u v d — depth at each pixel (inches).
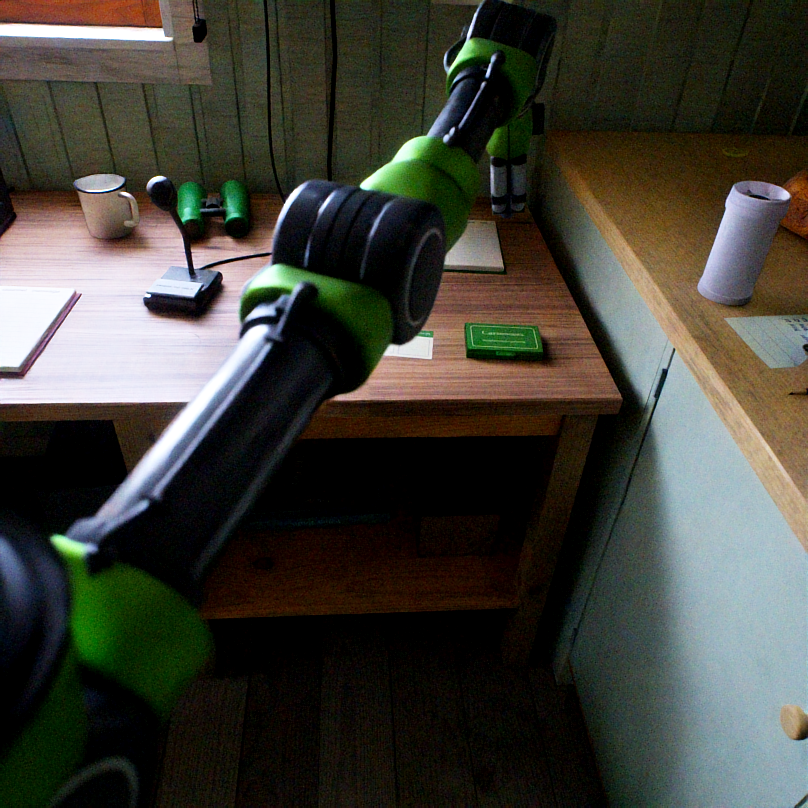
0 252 47.20
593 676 47.78
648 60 53.27
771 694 27.57
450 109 23.99
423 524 52.26
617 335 42.85
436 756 51.49
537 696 55.46
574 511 51.41
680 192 46.26
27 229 50.00
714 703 31.90
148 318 41.76
